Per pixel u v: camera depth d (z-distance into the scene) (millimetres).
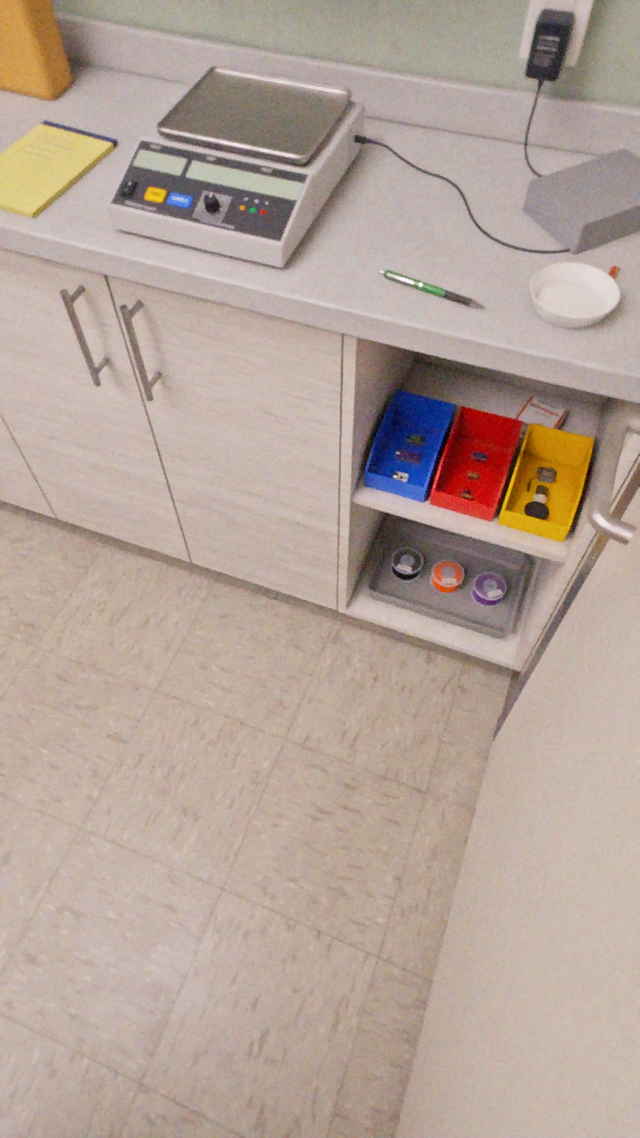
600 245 906
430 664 1578
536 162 1013
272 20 1050
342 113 972
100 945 1292
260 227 869
